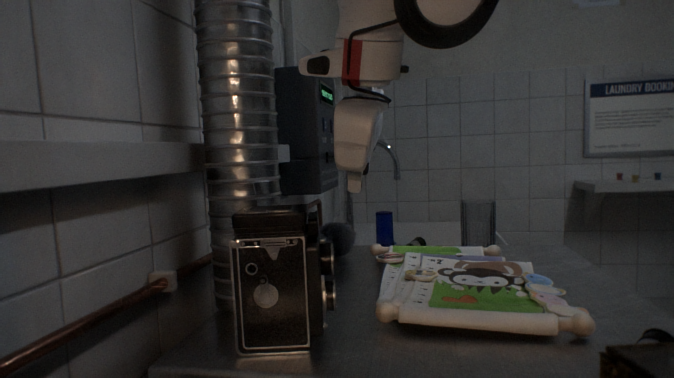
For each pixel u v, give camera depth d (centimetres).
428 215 222.6
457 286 64.2
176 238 64.0
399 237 198.1
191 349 50.5
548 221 211.6
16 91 39.0
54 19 43.3
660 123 196.8
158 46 60.6
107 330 49.6
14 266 38.5
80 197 46.1
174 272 56.3
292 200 122.0
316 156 107.0
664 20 193.9
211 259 63.6
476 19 44.0
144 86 57.3
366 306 61.7
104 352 49.0
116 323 51.1
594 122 202.0
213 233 61.3
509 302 58.0
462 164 216.7
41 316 41.1
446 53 213.3
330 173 119.7
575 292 63.4
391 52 55.4
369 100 61.9
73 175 40.4
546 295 58.1
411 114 219.0
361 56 55.0
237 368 45.4
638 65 197.1
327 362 45.8
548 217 211.4
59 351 43.0
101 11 49.8
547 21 203.1
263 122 59.4
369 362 45.4
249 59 57.5
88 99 47.5
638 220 203.9
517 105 208.8
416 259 78.7
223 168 58.7
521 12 204.9
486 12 44.0
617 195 204.4
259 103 58.9
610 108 200.1
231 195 58.8
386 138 222.7
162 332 59.9
